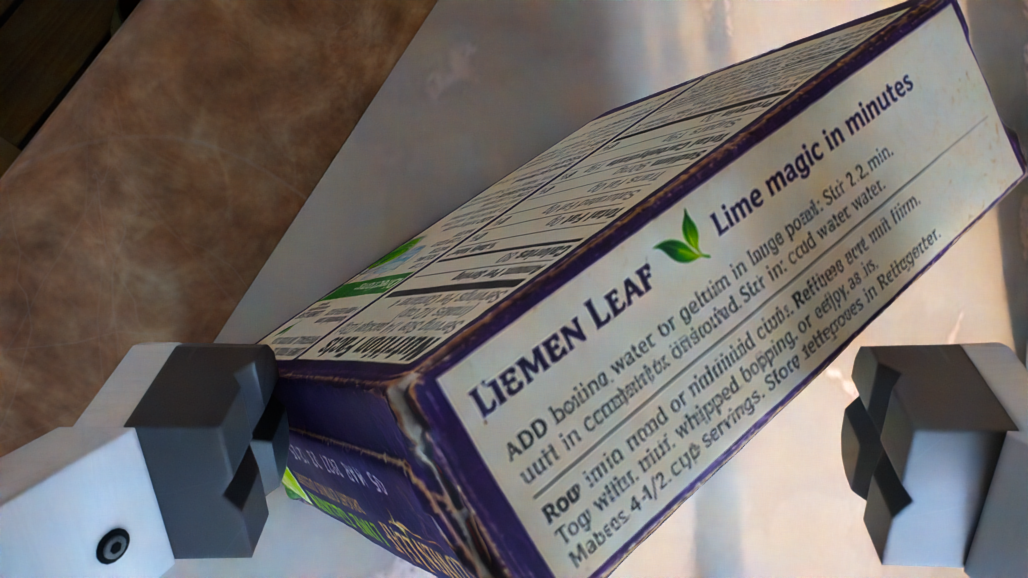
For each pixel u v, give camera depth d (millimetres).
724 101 111
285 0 144
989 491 87
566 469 80
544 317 80
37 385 125
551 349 80
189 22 137
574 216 95
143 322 132
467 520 77
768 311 92
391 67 153
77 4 945
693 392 88
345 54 149
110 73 132
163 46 135
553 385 80
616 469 83
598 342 82
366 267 148
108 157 131
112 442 85
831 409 197
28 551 80
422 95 154
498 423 77
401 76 152
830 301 96
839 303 97
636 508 84
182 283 135
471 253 106
